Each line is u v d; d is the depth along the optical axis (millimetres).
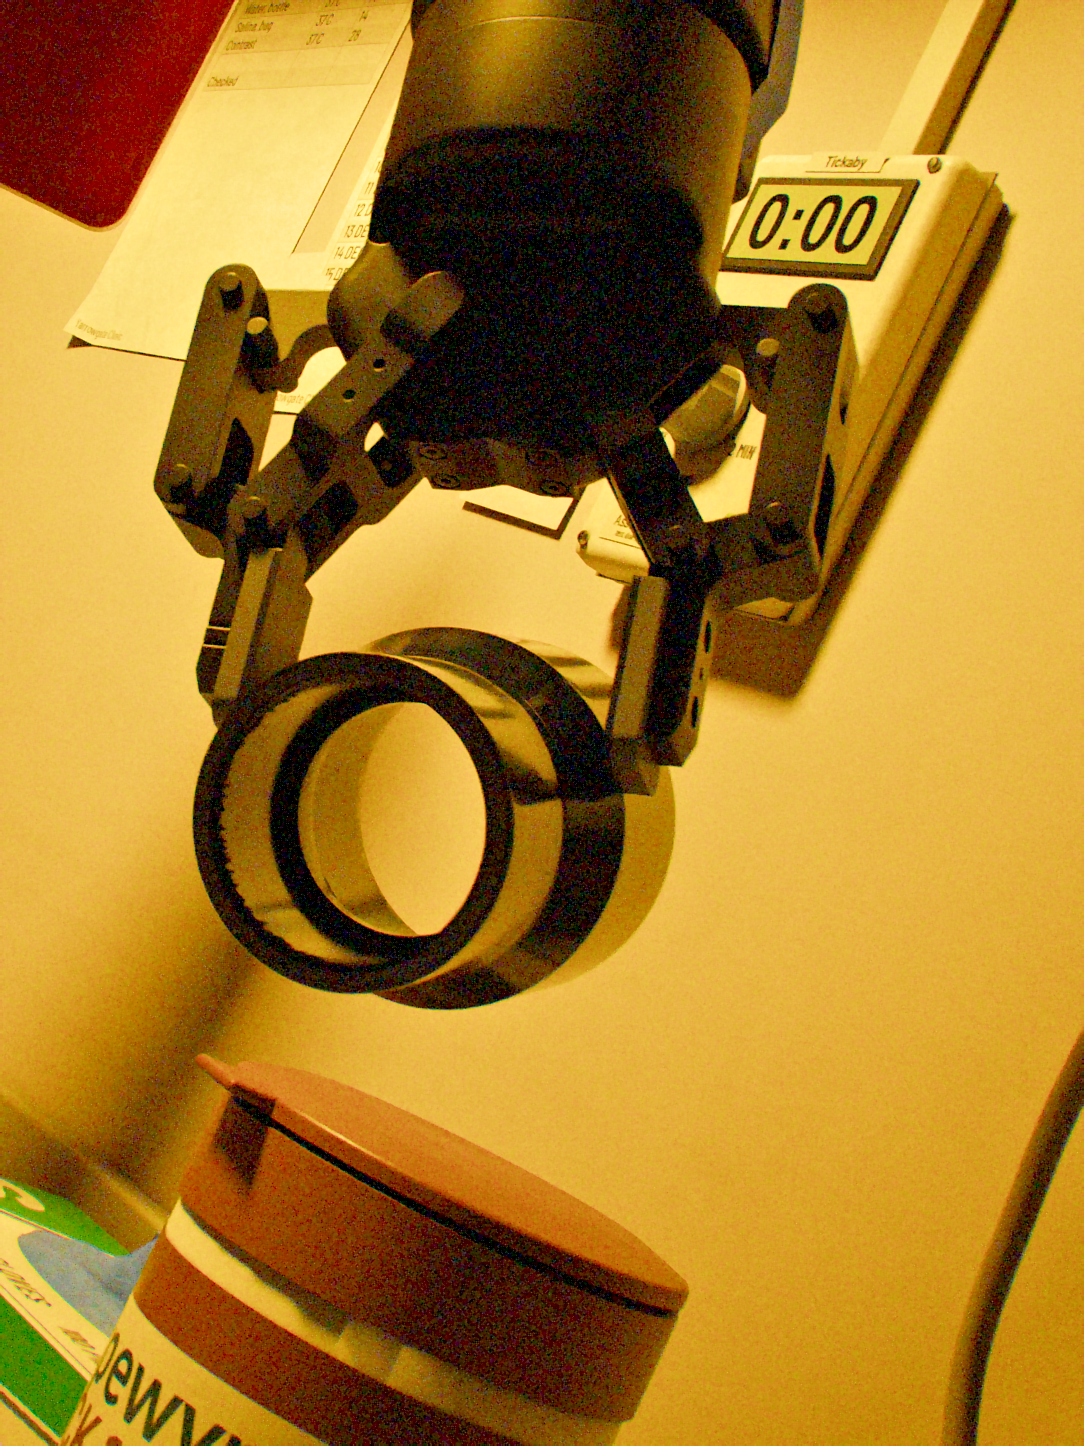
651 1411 746
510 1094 859
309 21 1395
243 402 537
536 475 515
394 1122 671
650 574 488
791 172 922
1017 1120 691
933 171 858
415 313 517
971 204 857
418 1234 607
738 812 834
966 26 911
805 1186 739
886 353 847
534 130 510
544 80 516
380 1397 602
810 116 983
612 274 519
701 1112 785
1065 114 866
